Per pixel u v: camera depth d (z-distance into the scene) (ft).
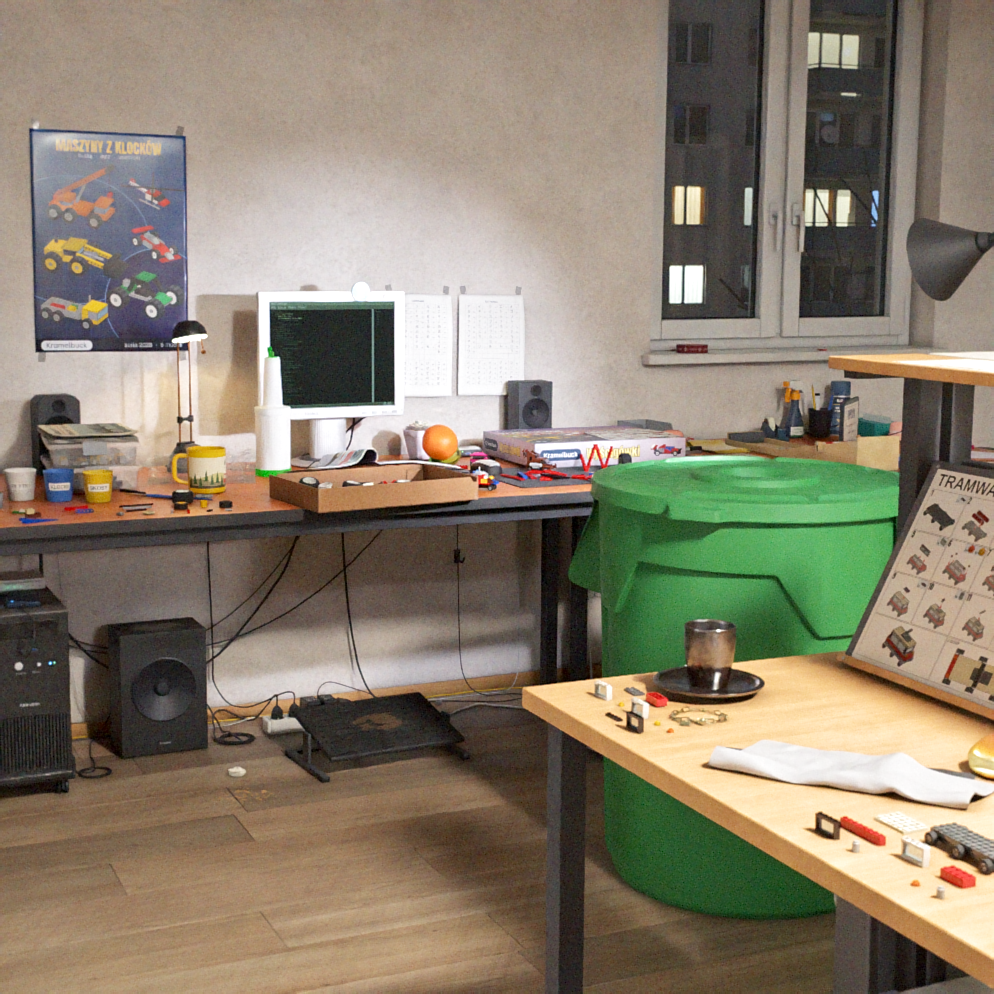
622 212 16.135
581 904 7.278
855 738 6.505
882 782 5.802
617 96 15.935
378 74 14.886
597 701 7.005
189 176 14.293
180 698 14.099
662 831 10.826
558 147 15.745
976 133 17.824
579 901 7.272
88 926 10.514
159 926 10.518
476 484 12.602
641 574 10.675
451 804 12.848
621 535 10.741
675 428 16.739
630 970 9.921
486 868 11.529
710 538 10.235
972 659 6.965
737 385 16.983
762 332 17.422
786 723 6.702
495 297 15.672
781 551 10.156
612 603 10.951
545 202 15.768
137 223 14.152
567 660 16.582
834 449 14.546
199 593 14.855
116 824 12.370
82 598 14.413
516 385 15.528
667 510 10.293
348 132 14.843
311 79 14.631
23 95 13.624
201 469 12.750
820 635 10.296
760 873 10.598
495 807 12.789
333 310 14.334
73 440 12.814
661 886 10.899
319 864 11.583
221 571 14.913
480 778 13.484
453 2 15.093
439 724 14.053
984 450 15.988
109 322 14.172
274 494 12.579
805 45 17.148
